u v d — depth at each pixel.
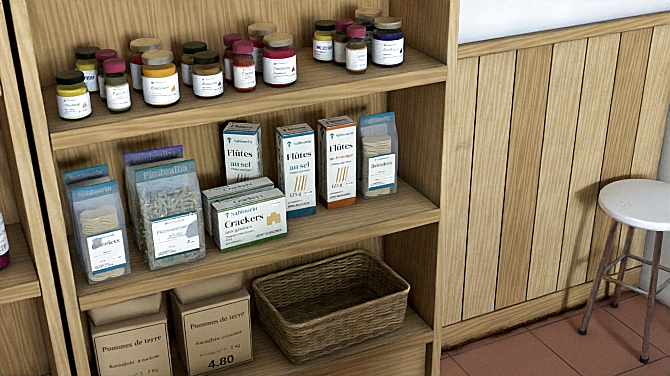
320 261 2.290
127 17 1.816
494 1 2.236
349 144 2.005
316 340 2.083
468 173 2.419
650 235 2.872
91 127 1.596
